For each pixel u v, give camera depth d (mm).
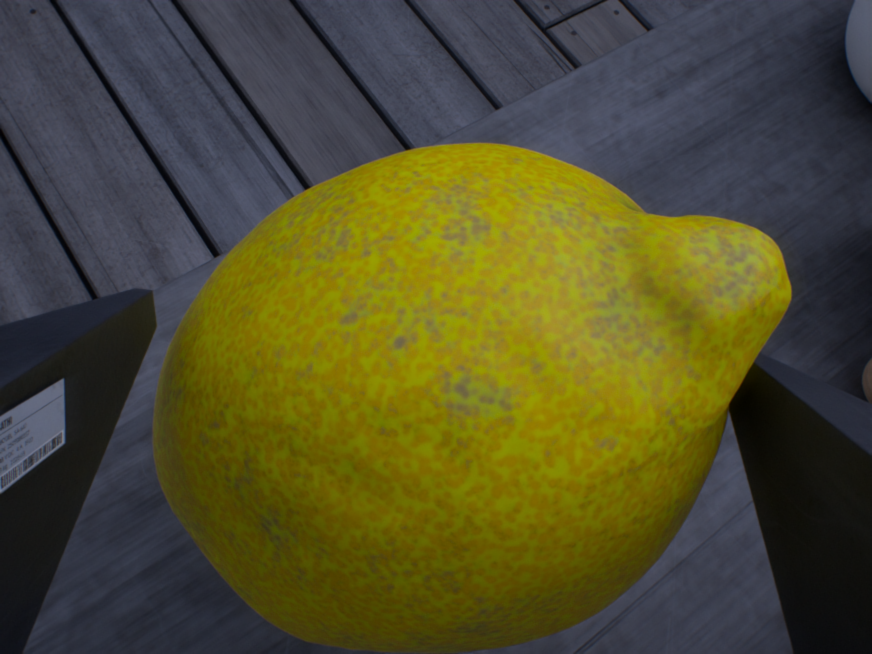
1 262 838
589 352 74
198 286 189
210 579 163
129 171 898
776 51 241
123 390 91
